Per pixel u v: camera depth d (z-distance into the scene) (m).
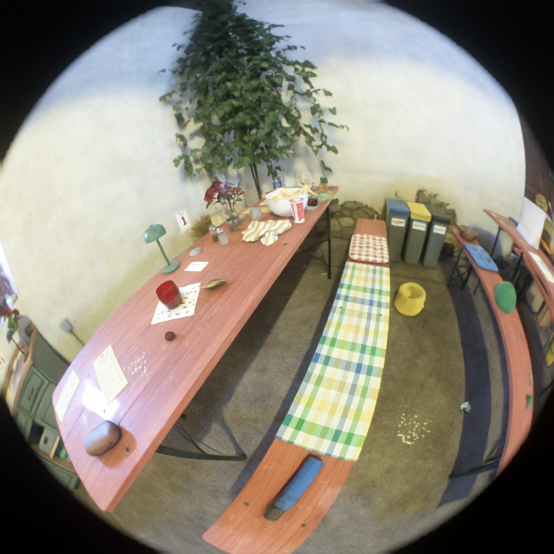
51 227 0.563
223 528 0.141
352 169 1.650
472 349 0.749
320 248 2.136
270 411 0.877
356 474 0.486
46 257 0.562
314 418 0.453
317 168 1.818
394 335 1.088
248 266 0.632
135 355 0.390
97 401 0.260
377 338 0.625
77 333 0.831
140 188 1.202
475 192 1.001
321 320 1.337
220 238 0.789
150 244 1.429
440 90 0.528
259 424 0.820
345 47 0.661
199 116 1.254
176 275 0.682
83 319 0.894
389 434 0.610
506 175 0.559
